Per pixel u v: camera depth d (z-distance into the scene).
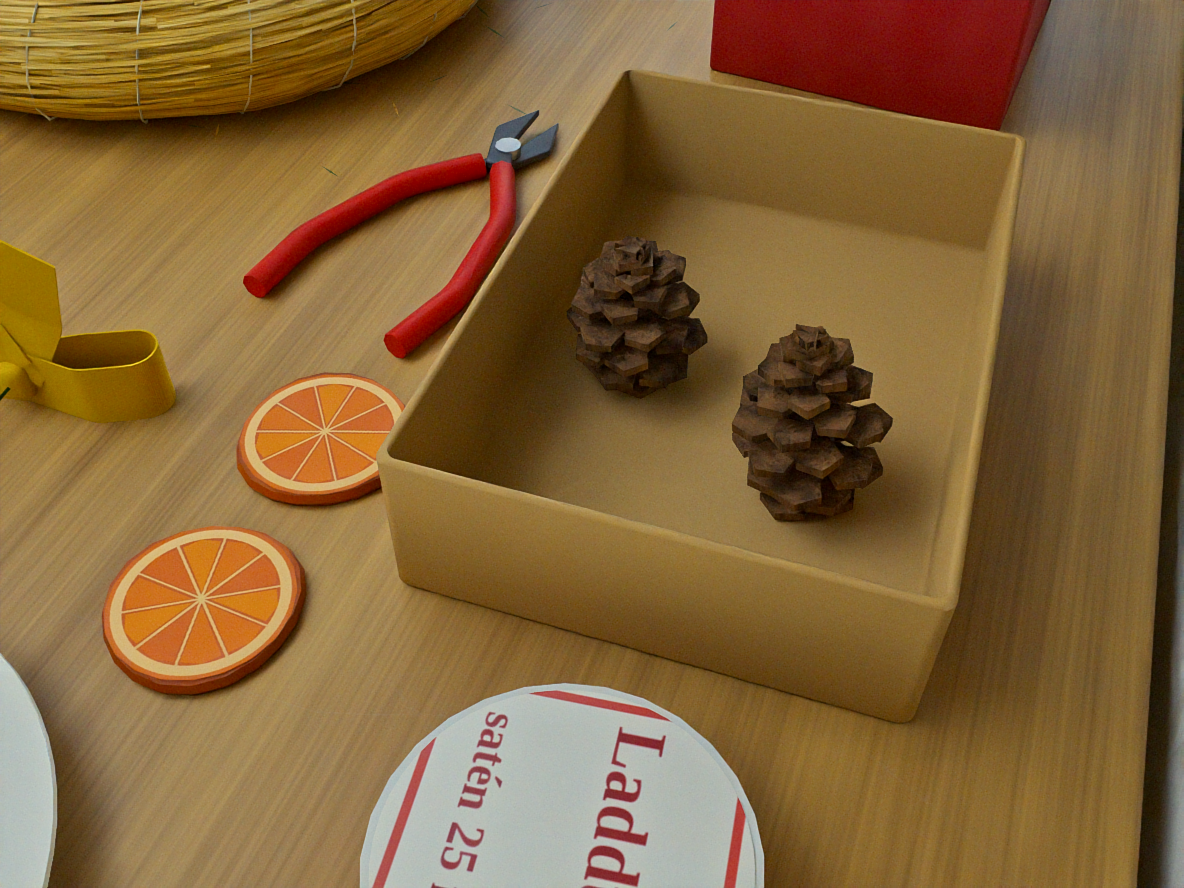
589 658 0.307
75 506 0.342
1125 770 0.285
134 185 0.454
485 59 0.519
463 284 0.398
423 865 0.239
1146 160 0.466
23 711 0.280
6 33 0.442
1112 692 0.300
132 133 0.479
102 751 0.288
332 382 0.371
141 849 0.271
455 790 0.250
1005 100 0.466
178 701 0.298
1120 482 0.349
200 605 0.313
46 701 0.298
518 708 0.264
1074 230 0.434
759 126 0.413
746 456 0.331
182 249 0.426
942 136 0.394
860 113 0.398
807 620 0.275
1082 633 0.312
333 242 0.429
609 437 0.357
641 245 0.338
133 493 0.346
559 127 0.481
